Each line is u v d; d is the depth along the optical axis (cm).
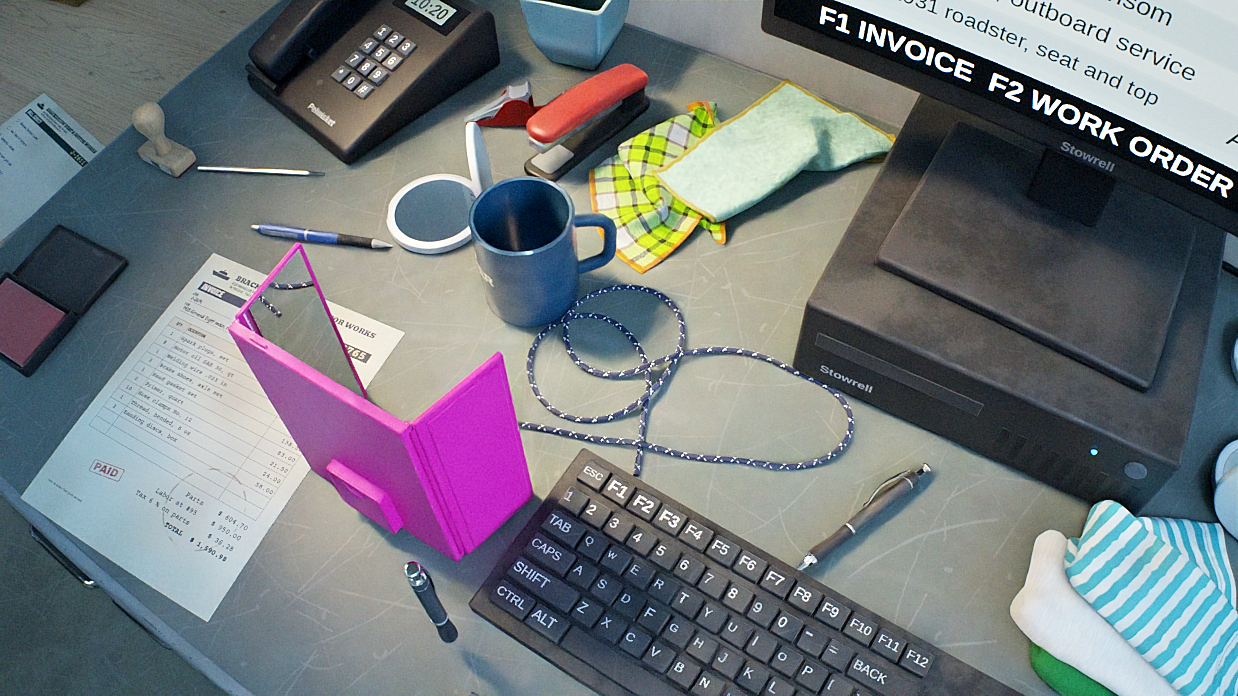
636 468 71.5
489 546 68.7
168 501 70.8
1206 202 58.2
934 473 71.1
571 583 65.4
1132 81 55.3
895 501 69.1
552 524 67.1
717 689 60.6
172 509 70.4
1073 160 67.3
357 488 64.1
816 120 89.1
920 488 70.4
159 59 122.4
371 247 84.1
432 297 81.3
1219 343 77.0
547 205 77.6
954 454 71.9
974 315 67.9
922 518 69.0
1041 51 57.8
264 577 67.4
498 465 62.9
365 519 69.9
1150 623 59.6
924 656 60.7
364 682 63.1
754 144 89.0
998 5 57.2
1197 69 51.9
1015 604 62.9
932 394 68.8
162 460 72.8
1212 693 57.6
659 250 83.4
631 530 66.7
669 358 76.3
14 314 79.9
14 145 114.2
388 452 56.5
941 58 62.7
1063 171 68.5
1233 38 49.0
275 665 63.7
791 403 74.8
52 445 73.7
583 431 73.8
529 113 91.5
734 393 75.4
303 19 92.2
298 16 92.5
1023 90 60.7
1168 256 69.2
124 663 137.4
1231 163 54.9
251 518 69.9
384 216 86.7
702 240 84.2
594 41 91.6
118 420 74.9
